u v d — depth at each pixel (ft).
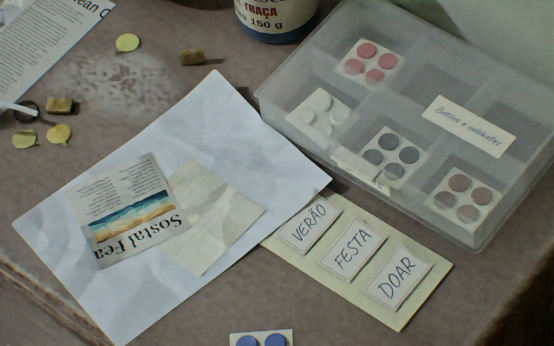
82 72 4.108
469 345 3.516
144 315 3.640
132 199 3.839
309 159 3.869
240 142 3.916
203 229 3.768
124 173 3.891
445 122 3.706
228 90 3.984
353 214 3.751
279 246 3.715
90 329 3.669
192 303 3.650
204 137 3.938
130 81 4.074
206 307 3.639
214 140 3.929
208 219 3.784
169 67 4.091
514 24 3.882
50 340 4.081
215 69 4.072
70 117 4.020
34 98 4.070
